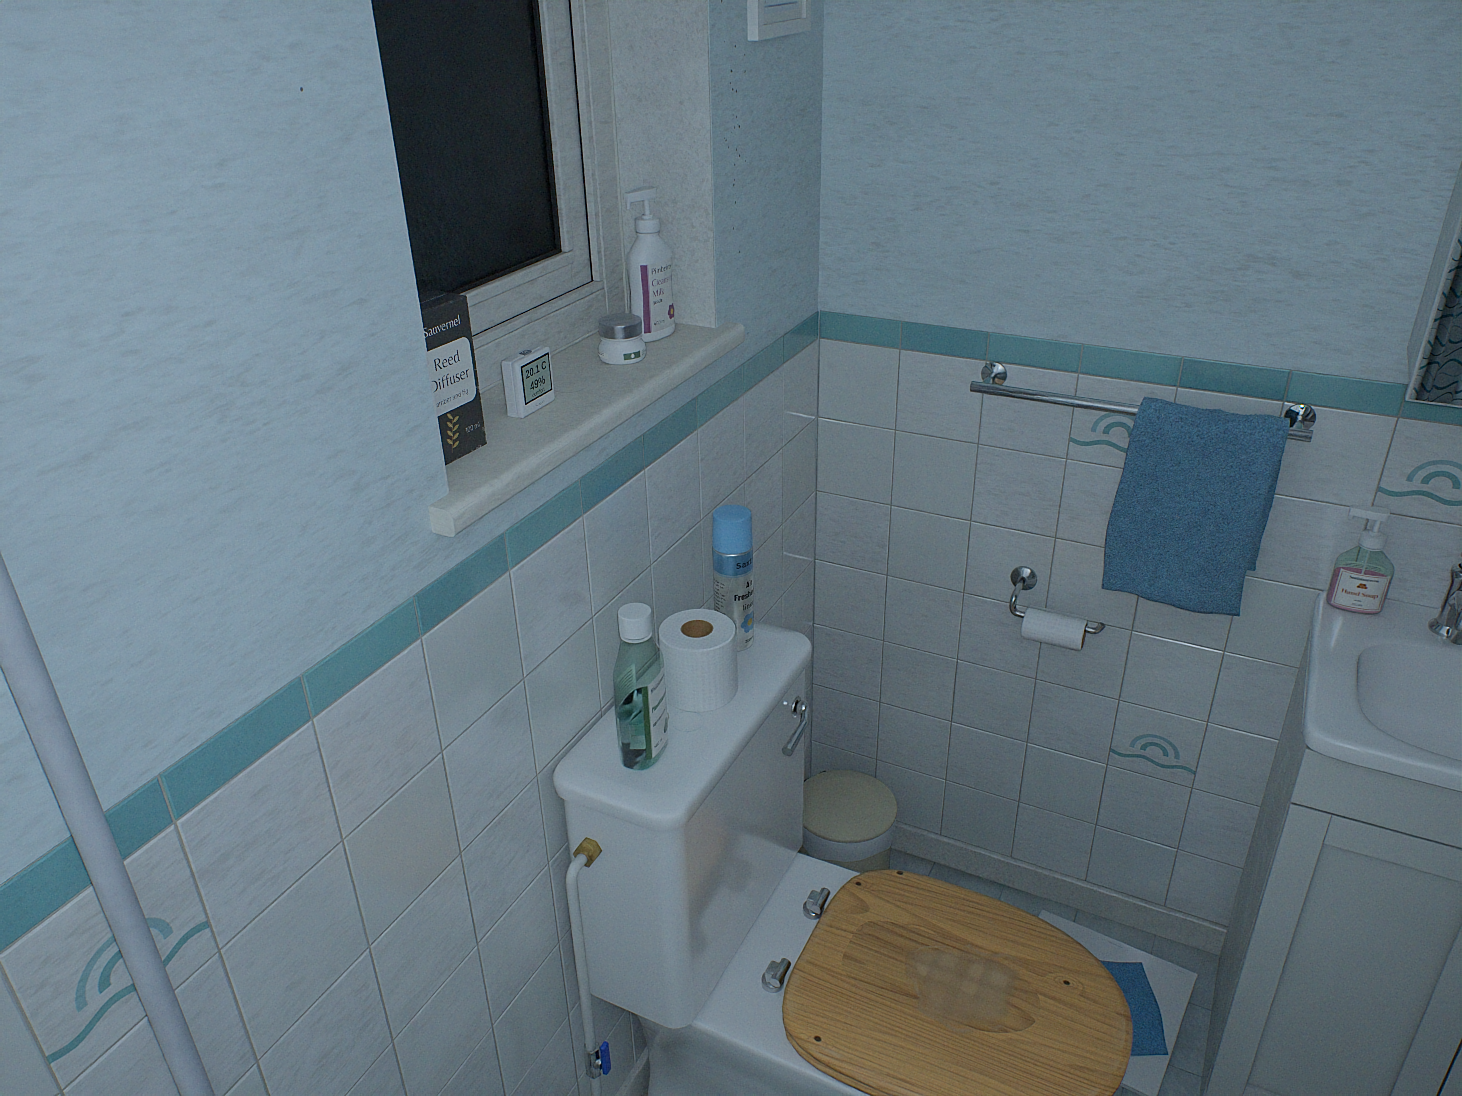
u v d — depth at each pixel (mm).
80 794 775
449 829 1252
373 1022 1198
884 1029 1482
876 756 2327
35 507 750
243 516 908
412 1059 1280
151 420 815
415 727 1159
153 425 817
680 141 1495
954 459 1940
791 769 1703
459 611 1186
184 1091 922
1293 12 1443
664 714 1404
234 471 891
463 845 1283
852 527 2099
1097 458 1822
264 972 1033
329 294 941
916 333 1868
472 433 1220
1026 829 2230
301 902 1058
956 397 1887
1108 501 1846
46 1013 834
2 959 793
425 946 1256
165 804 892
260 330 885
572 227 1521
